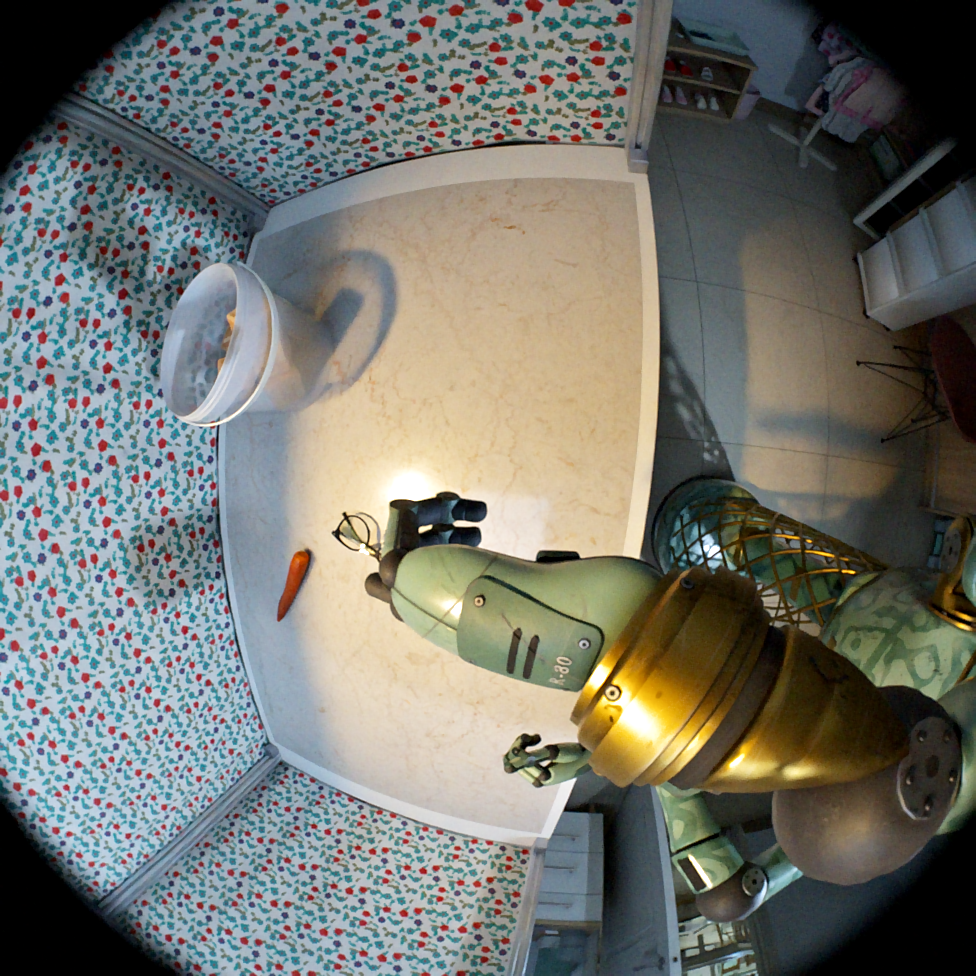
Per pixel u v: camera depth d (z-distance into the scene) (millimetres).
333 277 426
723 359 977
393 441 430
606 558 89
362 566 461
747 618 54
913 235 332
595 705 62
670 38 394
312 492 467
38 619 156
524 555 409
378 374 425
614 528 383
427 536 161
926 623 130
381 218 401
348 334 429
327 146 321
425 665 458
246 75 132
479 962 191
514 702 435
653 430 362
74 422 228
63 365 192
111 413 289
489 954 210
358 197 405
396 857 422
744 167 798
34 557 166
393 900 313
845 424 868
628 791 1207
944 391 391
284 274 447
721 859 138
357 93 226
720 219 888
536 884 362
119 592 311
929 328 568
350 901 286
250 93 165
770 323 909
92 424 259
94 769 158
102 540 289
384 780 524
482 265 380
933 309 409
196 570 480
